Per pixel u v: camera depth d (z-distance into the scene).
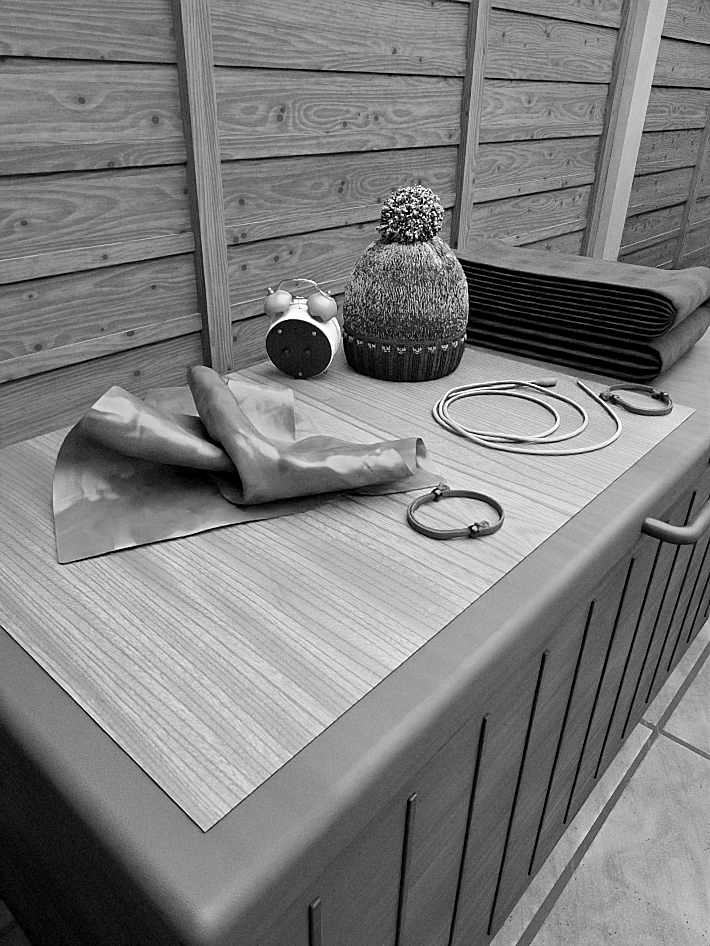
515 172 1.416
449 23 1.122
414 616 0.456
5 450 0.656
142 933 0.385
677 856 0.901
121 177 0.799
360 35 0.992
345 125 1.028
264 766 0.353
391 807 0.425
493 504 0.576
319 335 0.784
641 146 1.827
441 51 1.130
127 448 0.546
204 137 0.841
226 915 0.294
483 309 0.928
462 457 0.657
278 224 0.991
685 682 1.171
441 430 0.709
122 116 0.776
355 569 0.500
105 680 0.403
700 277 0.876
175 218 0.869
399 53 1.061
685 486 0.679
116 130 0.776
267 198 0.966
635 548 0.673
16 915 0.779
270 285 1.025
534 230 1.555
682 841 0.919
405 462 0.590
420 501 0.573
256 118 0.908
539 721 0.620
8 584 0.480
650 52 1.590
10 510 0.563
